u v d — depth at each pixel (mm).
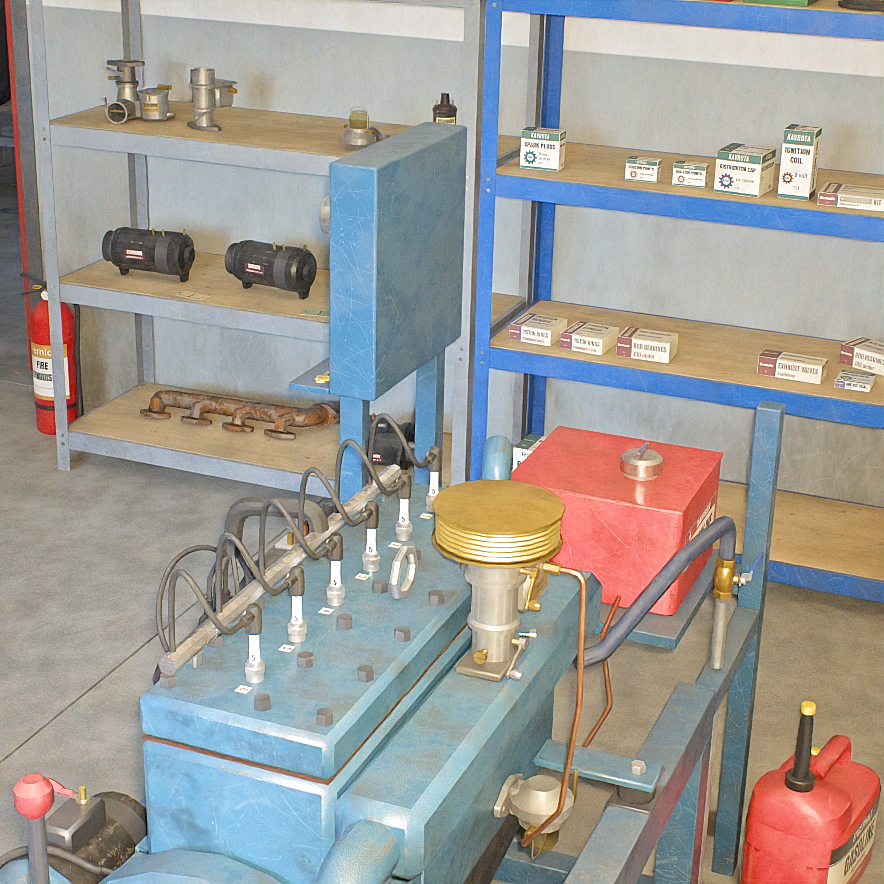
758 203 3784
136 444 4648
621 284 4459
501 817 2233
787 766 3109
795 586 4198
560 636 2086
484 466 2247
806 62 4091
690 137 4260
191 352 5044
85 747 3429
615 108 4308
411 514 2240
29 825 1646
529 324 4192
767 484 2799
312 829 1760
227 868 1788
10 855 1921
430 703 1904
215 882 1765
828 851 2904
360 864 1658
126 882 1804
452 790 1776
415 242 2697
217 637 1885
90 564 4214
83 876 1935
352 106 4583
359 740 1784
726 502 4372
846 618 4044
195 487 4681
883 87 4043
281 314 4352
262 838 1790
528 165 4052
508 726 1930
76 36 4836
